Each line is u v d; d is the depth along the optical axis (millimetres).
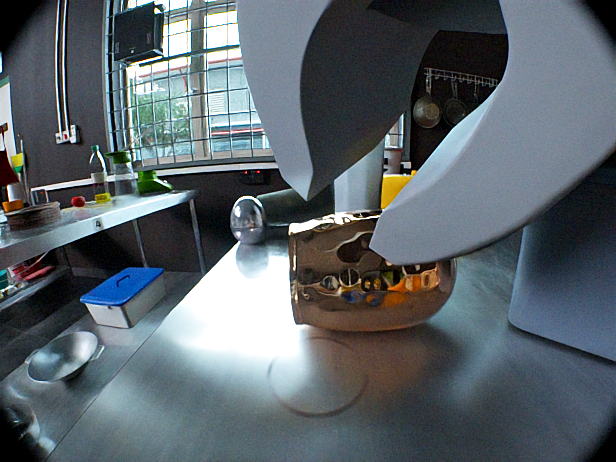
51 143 1417
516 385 102
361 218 140
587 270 102
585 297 104
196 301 202
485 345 137
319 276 125
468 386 109
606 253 91
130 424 86
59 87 1271
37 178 1513
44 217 550
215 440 86
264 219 352
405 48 66
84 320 951
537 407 85
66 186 1512
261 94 56
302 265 129
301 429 95
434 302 125
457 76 1273
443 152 60
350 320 130
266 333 163
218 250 1696
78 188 1548
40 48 1140
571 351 113
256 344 152
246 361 137
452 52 1223
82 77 1262
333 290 124
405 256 68
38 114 1329
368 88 66
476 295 199
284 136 64
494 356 126
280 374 128
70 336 741
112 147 1420
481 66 1237
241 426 95
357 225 135
